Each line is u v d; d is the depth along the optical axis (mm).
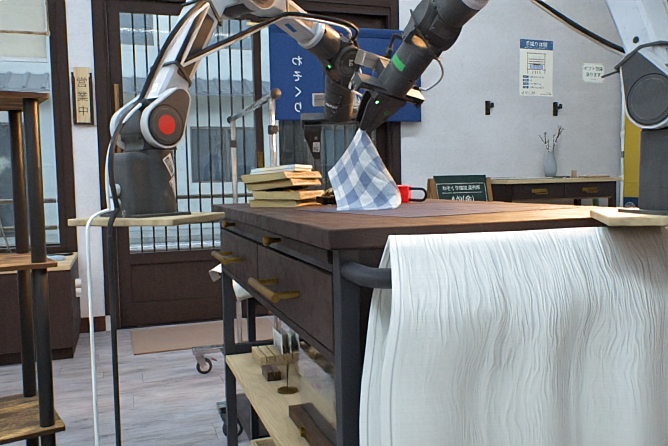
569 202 4962
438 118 4557
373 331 705
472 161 4666
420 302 629
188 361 3197
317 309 807
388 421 624
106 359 3267
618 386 703
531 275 679
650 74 672
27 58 3726
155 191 851
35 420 1381
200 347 2978
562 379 689
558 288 683
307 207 1274
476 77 4636
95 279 3874
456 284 648
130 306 3970
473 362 653
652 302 715
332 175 1224
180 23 849
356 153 1160
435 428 630
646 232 754
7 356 3207
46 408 1338
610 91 5026
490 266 669
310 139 1281
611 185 4535
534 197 4334
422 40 1056
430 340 626
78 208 3821
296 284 900
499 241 690
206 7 904
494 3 4649
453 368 637
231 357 1562
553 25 4822
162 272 4031
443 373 631
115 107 3823
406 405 624
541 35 4793
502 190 4335
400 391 622
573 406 711
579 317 692
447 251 663
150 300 4018
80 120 3778
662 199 676
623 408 702
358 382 736
